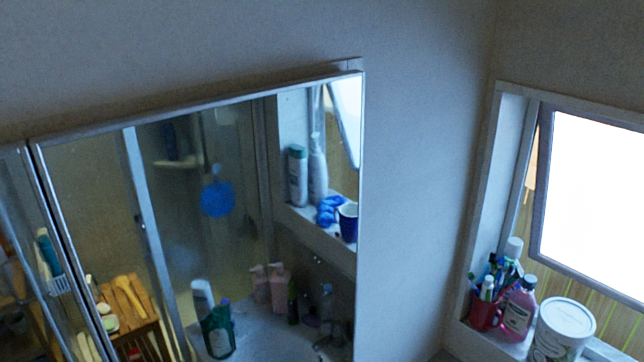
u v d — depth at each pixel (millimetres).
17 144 285
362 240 666
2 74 282
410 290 845
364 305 741
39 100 305
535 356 851
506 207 951
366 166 609
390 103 598
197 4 366
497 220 938
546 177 942
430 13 592
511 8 690
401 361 950
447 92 690
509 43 713
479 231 883
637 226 826
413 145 673
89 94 330
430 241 828
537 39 670
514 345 919
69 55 309
